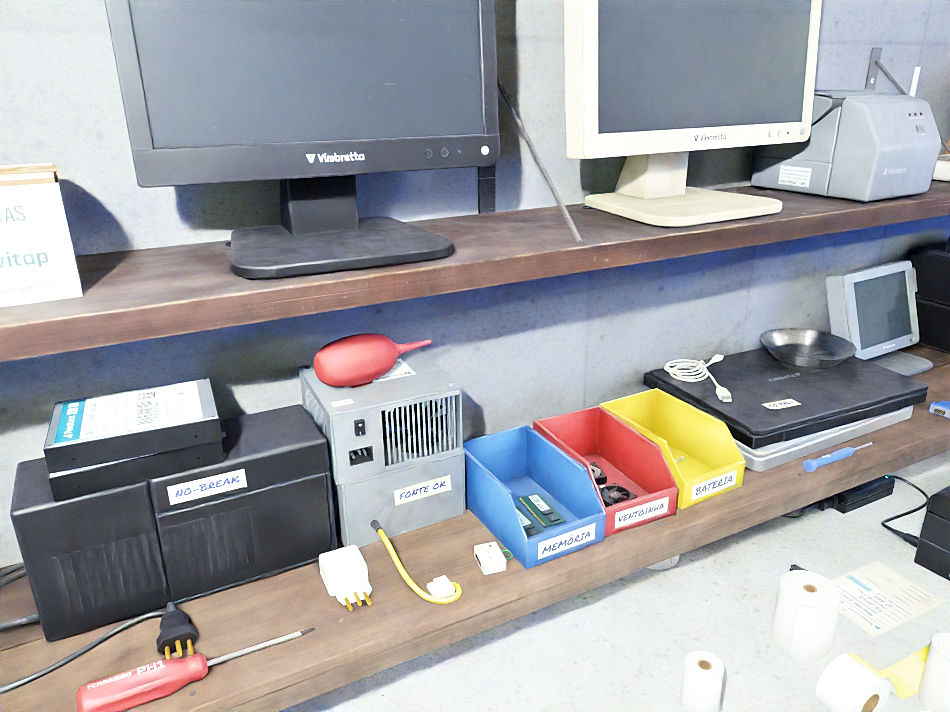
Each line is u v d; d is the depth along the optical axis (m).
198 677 0.624
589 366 1.089
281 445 0.720
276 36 0.618
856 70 1.153
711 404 1.002
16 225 0.548
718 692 0.815
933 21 1.201
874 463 0.991
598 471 0.931
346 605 0.719
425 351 0.945
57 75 0.666
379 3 0.646
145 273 0.652
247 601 0.726
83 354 0.752
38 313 0.544
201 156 0.614
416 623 0.695
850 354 1.090
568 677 0.879
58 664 0.645
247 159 0.630
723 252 1.144
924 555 1.055
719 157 1.077
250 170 0.633
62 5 0.652
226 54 0.605
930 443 1.046
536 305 1.006
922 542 1.054
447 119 0.699
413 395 0.775
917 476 1.308
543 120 0.918
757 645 0.926
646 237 0.777
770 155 1.054
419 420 0.788
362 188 0.835
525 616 0.978
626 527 0.830
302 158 0.649
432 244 0.691
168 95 0.595
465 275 0.685
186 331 0.581
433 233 0.738
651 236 0.781
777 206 0.884
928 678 0.823
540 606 0.774
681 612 0.983
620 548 0.802
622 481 0.929
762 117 0.901
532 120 0.910
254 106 0.624
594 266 0.755
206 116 0.611
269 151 0.636
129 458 0.644
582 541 0.797
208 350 0.812
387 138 0.678
